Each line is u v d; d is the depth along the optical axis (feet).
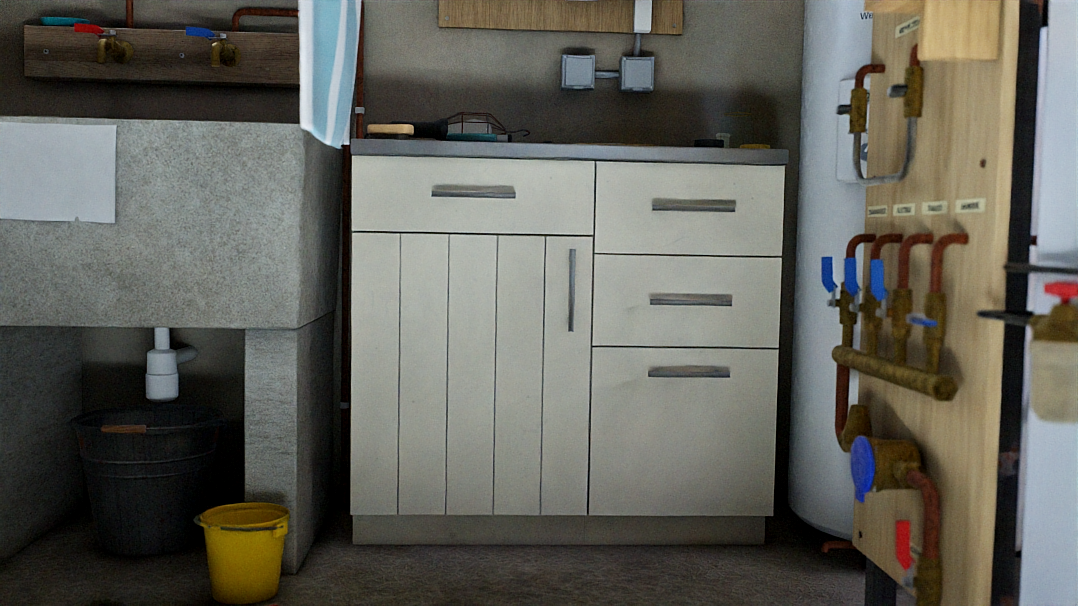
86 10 7.841
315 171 6.691
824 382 6.913
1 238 6.149
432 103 8.047
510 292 6.933
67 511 7.662
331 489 8.033
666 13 8.054
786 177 8.257
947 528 4.753
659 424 7.055
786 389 8.372
